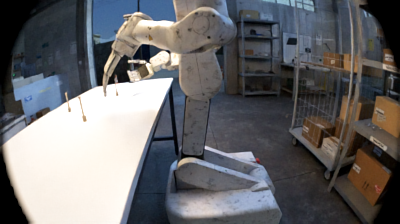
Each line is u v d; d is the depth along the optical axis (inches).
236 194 31.71
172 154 73.92
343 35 135.08
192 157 31.81
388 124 27.23
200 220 27.55
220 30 14.13
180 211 28.34
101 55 255.96
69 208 9.06
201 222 27.77
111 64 23.03
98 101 38.33
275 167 61.04
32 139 19.16
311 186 48.31
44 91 107.83
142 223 40.35
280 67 141.94
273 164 62.92
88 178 12.63
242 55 138.72
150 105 32.00
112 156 16.13
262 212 27.70
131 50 23.88
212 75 24.93
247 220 28.24
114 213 9.51
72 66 141.60
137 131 21.59
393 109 25.13
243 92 147.64
